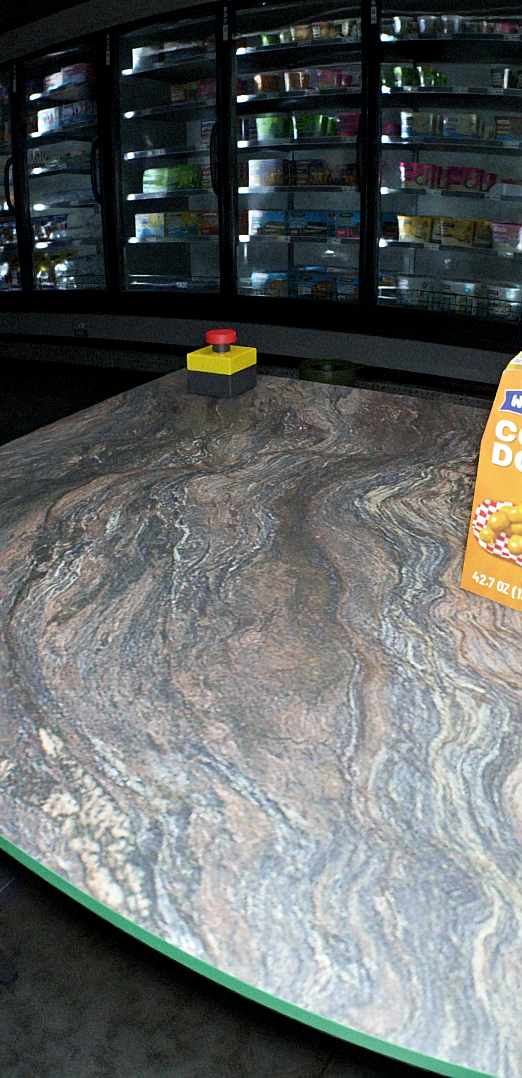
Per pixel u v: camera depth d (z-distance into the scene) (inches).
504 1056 6.53
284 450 26.26
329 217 119.94
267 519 20.97
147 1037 29.10
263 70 128.42
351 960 8.29
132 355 138.83
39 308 155.68
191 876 9.73
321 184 119.09
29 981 31.69
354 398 32.52
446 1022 7.18
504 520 15.54
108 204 134.50
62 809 10.88
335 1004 7.61
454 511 21.34
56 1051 27.48
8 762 11.82
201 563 18.61
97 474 24.39
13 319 159.52
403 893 9.35
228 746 12.43
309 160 117.85
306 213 114.48
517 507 15.15
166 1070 27.17
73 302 149.94
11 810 10.75
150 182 135.86
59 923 36.01
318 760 12.08
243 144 118.32
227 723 13.01
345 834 10.50
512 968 7.86
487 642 15.17
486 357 109.32
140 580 17.83
